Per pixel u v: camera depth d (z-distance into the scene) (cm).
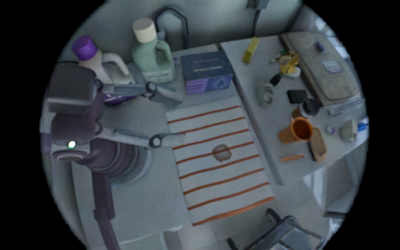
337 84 56.0
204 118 53.0
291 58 45.7
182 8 55.1
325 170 149.7
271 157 51.5
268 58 63.7
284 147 51.9
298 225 105.8
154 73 49.5
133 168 40.1
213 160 48.8
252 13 66.3
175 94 16.4
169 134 14.7
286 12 69.0
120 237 40.4
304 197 140.2
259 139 56.4
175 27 62.8
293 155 51.2
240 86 58.9
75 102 6.7
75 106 7.0
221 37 76.6
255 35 81.6
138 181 45.7
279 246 100.7
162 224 42.5
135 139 11.9
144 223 42.2
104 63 38.2
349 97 55.7
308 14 61.8
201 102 55.1
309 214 135.3
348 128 51.5
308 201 139.2
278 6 64.4
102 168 31.8
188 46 67.9
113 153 31.8
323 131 54.8
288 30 83.4
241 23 70.9
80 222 43.2
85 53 30.1
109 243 27.9
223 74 49.1
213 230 127.8
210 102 54.9
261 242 101.3
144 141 12.5
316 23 80.0
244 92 57.7
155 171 47.0
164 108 53.5
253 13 66.4
